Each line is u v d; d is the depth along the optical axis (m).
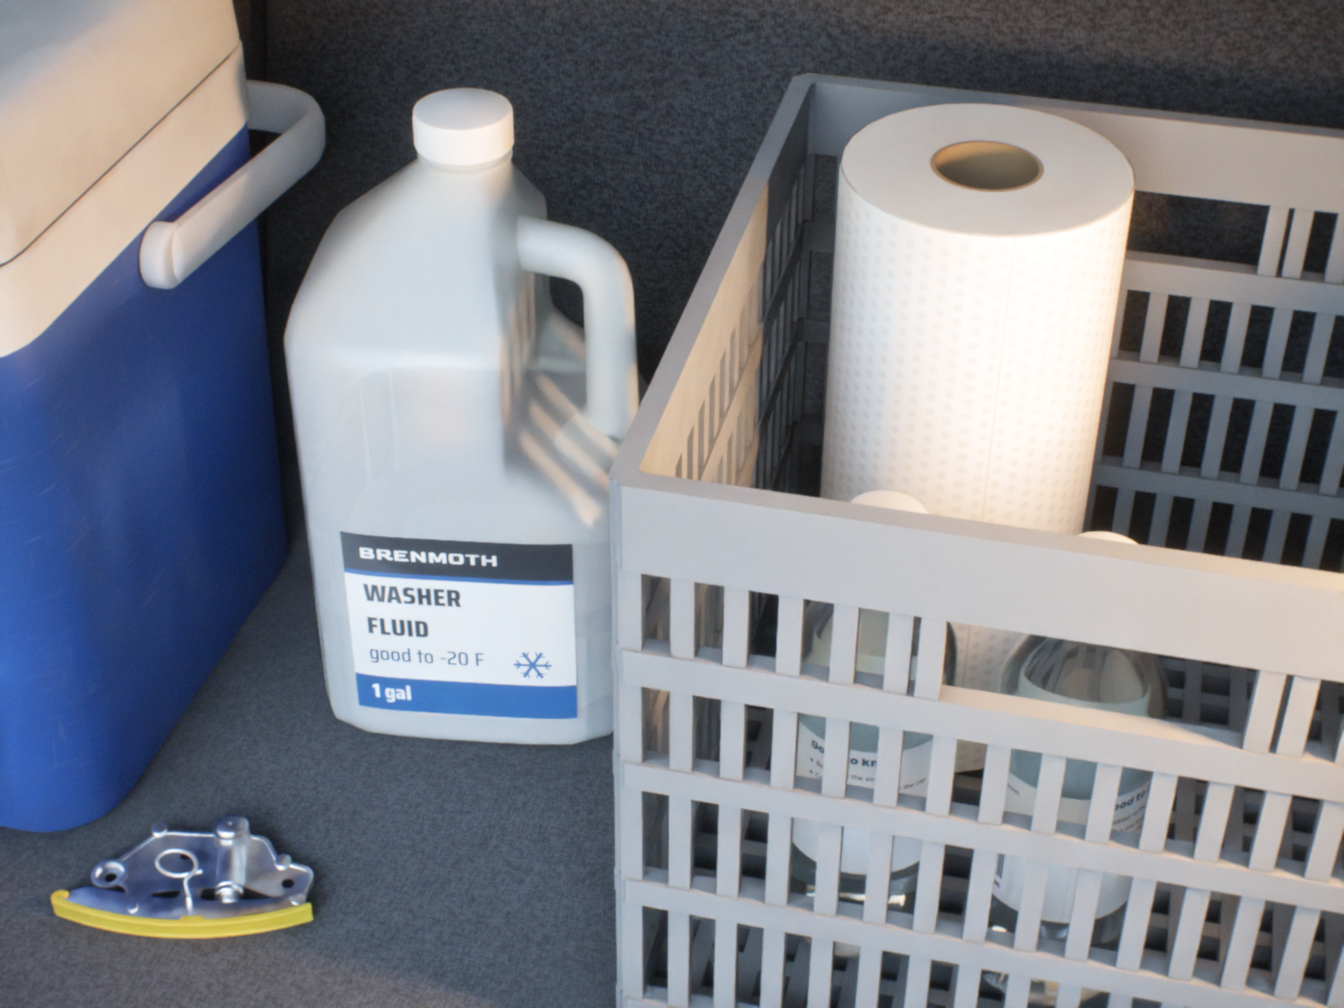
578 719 0.973
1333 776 0.675
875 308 0.834
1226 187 0.910
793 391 1.022
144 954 0.880
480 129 0.859
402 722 0.980
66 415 0.834
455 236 0.869
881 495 0.773
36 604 0.858
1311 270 1.001
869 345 0.846
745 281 0.834
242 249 0.973
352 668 0.967
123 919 0.883
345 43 1.081
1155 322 0.957
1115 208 0.810
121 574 0.907
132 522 0.909
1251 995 0.741
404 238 0.871
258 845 0.920
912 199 0.815
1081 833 0.721
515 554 0.914
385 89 1.085
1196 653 0.660
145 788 0.961
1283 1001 0.739
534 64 1.061
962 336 0.818
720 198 1.061
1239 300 0.940
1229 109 0.985
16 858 0.924
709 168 1.057
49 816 0.928
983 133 0.862
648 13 1.037
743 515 0.671
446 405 0.871
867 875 0.753
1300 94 0.975
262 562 1.063
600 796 0.958
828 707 0.710
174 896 0.902
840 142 0.942
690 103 1.048
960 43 1.005
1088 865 0.723
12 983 0.866
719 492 0.674
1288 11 0.964
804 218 0.970
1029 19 0.993
